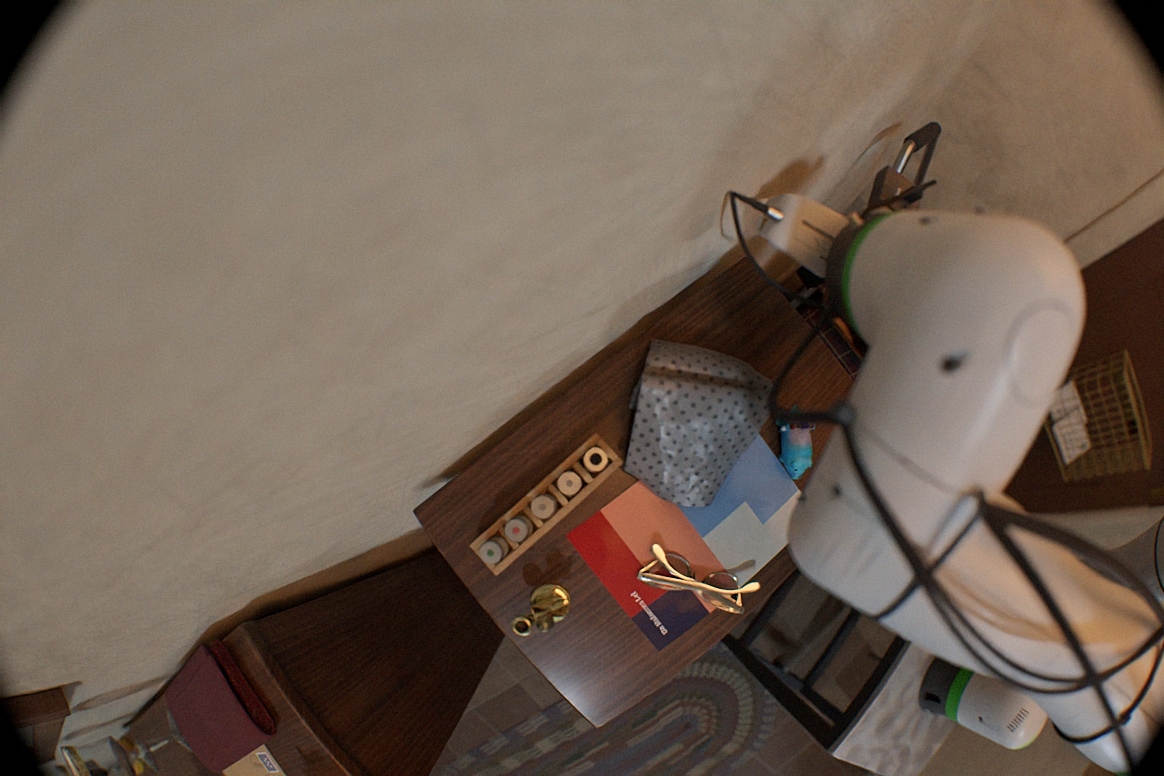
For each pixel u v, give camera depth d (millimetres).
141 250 51
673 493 382
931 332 117
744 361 399
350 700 328
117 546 92
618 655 358
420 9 59
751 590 350
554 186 161
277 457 170
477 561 379
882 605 147
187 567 159
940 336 113
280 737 229
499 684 1028
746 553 382
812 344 437
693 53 126
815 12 125
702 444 355
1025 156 387
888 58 216
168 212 52
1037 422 92
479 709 1002
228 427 125
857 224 212
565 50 97
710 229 353
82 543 68
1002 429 97
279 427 155
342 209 98
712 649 1056
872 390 153
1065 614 52
